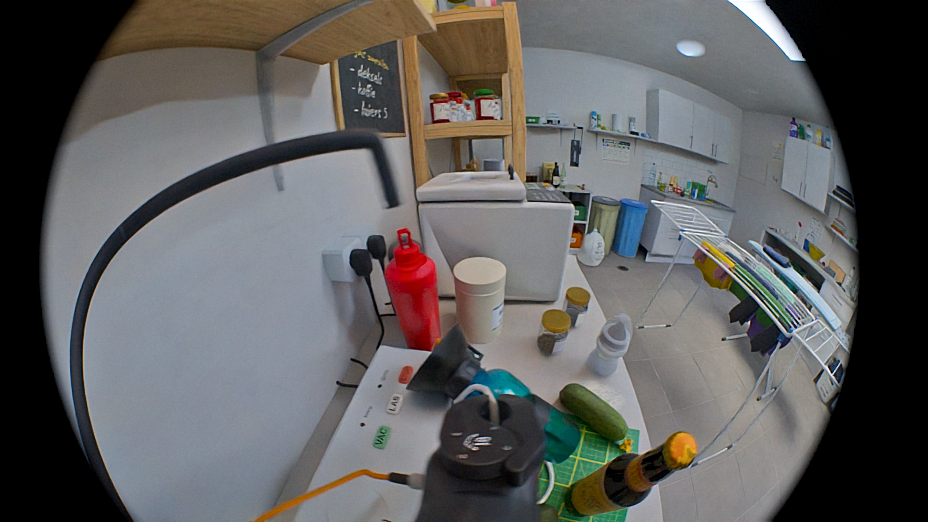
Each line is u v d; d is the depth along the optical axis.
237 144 0.193
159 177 0.102
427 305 0.388
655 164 2.194
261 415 0.225
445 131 0.710
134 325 0.080
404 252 0.356
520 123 0.648
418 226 0.903
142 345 0.085
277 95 0.231
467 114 1.146
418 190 0.507
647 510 0.137
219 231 0.190
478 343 0.497
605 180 2.509
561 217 0.471
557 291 0.563
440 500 0.074
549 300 0.582
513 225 0.503
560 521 0.173
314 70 0.285
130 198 0.073
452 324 0.562
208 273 0.177
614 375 0.372
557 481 0.229
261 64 0.180
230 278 0.208
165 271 0.122
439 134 0.718
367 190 0.526
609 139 2.245
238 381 0.202
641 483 0.097
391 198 0.075
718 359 0.989
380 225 0.602
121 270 0.069
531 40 1.719
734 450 0.394
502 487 0.078
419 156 0.765
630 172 2.363
